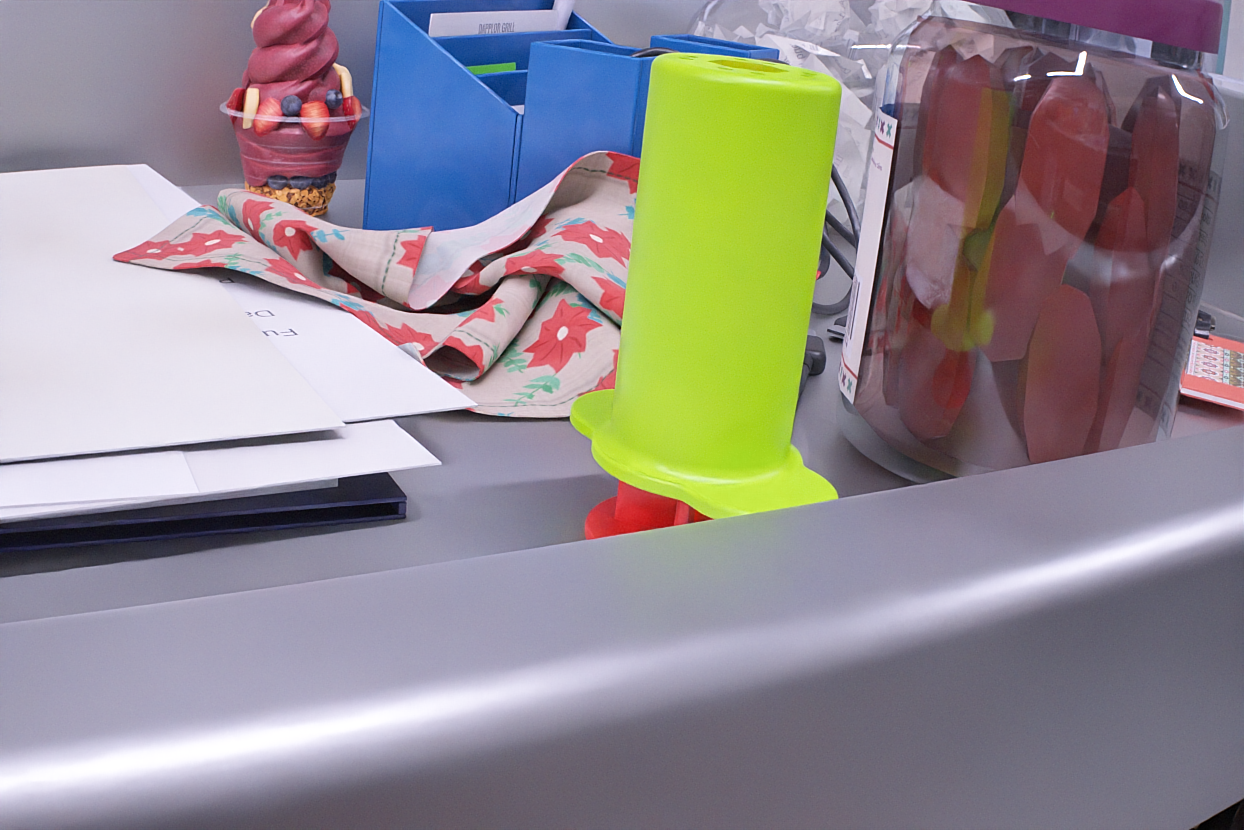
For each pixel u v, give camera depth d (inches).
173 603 5.95
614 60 18.30
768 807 6.58
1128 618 7.75
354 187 24.62
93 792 4.74
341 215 22.50
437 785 5.46
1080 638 7.53
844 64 23.27
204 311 14.80
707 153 10.34
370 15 24.51
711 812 6.37
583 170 18.62
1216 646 8.55
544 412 14.75
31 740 4.79
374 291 17.94
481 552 11.70
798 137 10.33
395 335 15.75
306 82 21.13
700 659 6.15
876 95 24.23
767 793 6.54
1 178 20.18
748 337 10.79
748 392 10.97
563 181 18.72
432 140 19.99
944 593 6.96
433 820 5.51
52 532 10.94
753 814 6.54
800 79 10.30
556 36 22.69
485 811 5.64
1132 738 8.33
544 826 5.85
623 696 5.90
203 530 11.35
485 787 5.59
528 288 16.37
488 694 5.65
